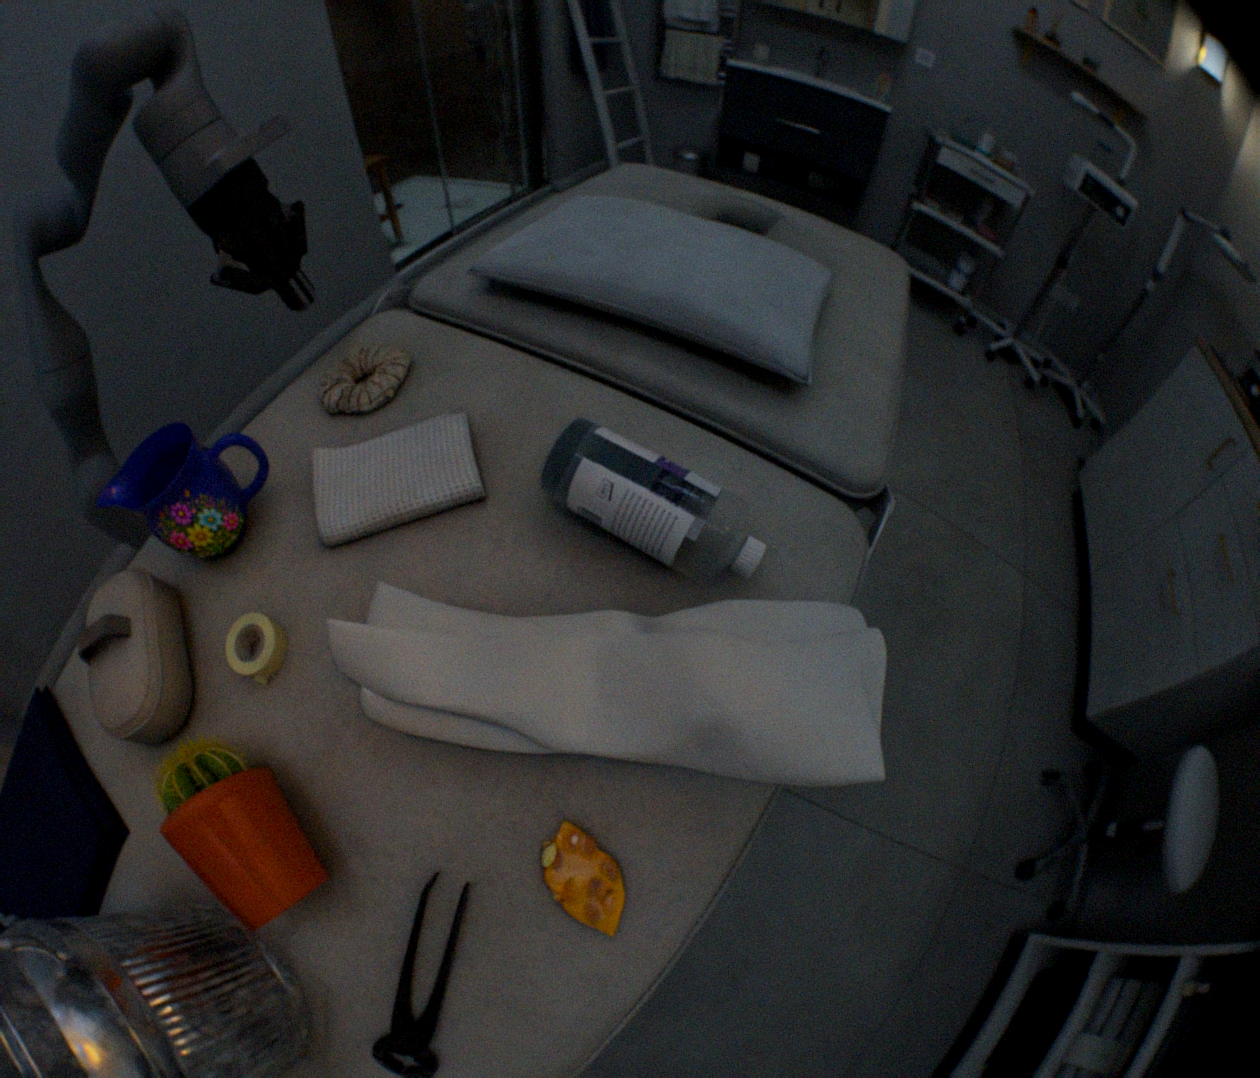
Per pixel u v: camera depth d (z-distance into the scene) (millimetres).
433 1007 200
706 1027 547
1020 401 1350
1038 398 1371
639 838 275
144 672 266
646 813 283
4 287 419
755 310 433
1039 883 544
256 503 417
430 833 277
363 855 266
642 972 228
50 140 317
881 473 433
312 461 396
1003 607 943
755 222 766
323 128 953
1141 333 929
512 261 512
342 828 275
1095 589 807
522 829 279
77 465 455
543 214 702
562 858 263
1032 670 843
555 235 513
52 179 388
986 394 1356
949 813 712
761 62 1264
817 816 763
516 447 435
